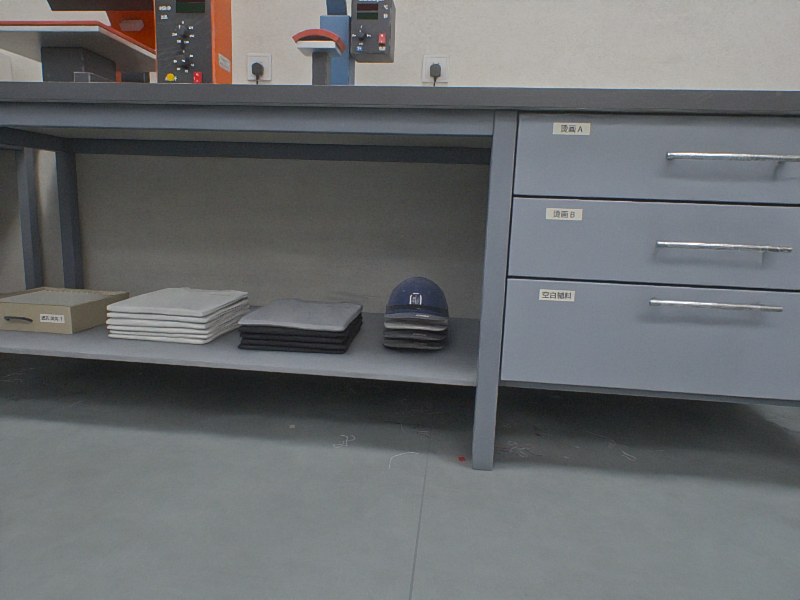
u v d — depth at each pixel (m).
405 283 1.431
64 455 1.175
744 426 1.482
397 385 1.718
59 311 1.420
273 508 1.000
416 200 1.826
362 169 1.830
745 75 1.649
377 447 1.270
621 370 1.105
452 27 1.724
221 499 1.024
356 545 0.900
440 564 0.860
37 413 1.395
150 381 1.671
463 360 1.313
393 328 1.423
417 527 0.957
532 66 1.715
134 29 1.644
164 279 1.980
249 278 1.941
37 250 1.970
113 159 1.927
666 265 1.061
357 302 1.909
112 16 1.658
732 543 0.944
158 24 1.330
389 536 0.928
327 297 1.919
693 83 1.669
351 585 0.805
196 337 1.373
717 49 1.646
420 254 1.855
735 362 1.076
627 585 0.827
